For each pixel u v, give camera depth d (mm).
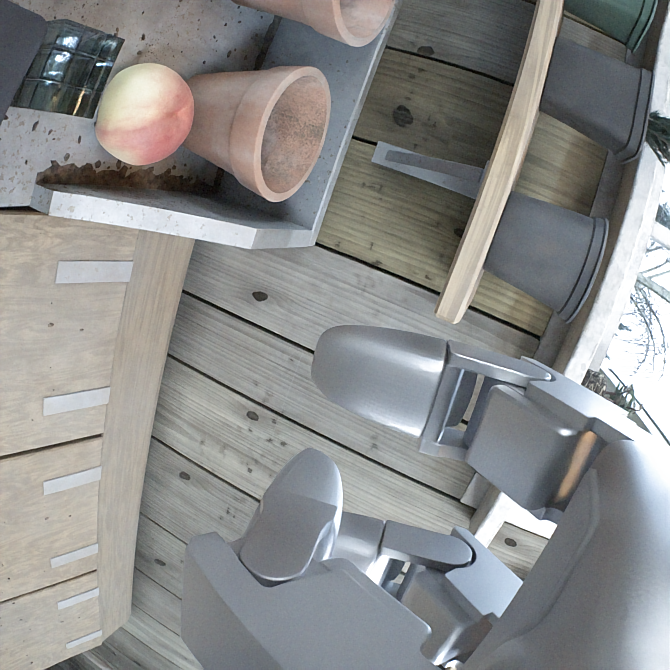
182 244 557
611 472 67
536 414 94
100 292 455
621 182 419
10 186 278
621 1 257
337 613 63
